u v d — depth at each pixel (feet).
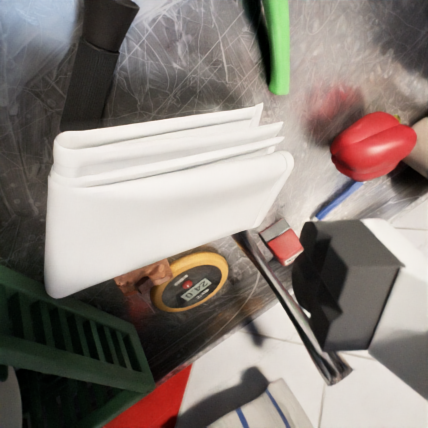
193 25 0.968
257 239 1.790
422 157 1.673
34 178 1.052
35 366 1.084
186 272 1.606
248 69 1.133
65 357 1.181
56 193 0.716
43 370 1.117
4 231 1.123
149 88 1.029
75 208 0.748
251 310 1.882
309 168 1.602
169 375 1.892
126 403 1.567
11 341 1.022
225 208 1.150
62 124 0.916
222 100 1.165
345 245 0.195
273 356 1.801
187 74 1.053
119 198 0.788
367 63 1.343
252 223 1.320
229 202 1.138
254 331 1.899
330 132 1.506
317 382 1.672
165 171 0.881
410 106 1.635
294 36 1.129
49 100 0.930
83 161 0.694
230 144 1.049
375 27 1.249
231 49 1.063
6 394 1.277
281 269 1.933
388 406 1.529
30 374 1.538
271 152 1.268
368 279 0.182
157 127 0.846
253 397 1.742
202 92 1.114
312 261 0.218
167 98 1.074
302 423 1.384
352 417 1.557
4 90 0.870
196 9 0.945
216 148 1.015
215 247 1.676
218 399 1.796
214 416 1.764
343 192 1.836
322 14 1.122
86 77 0.841
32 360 1.060
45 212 1.144
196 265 1.608
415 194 1.866
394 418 1.502
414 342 0.184
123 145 0.751
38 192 1.087
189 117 0.914
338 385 1.635
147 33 0.930
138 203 0.838
